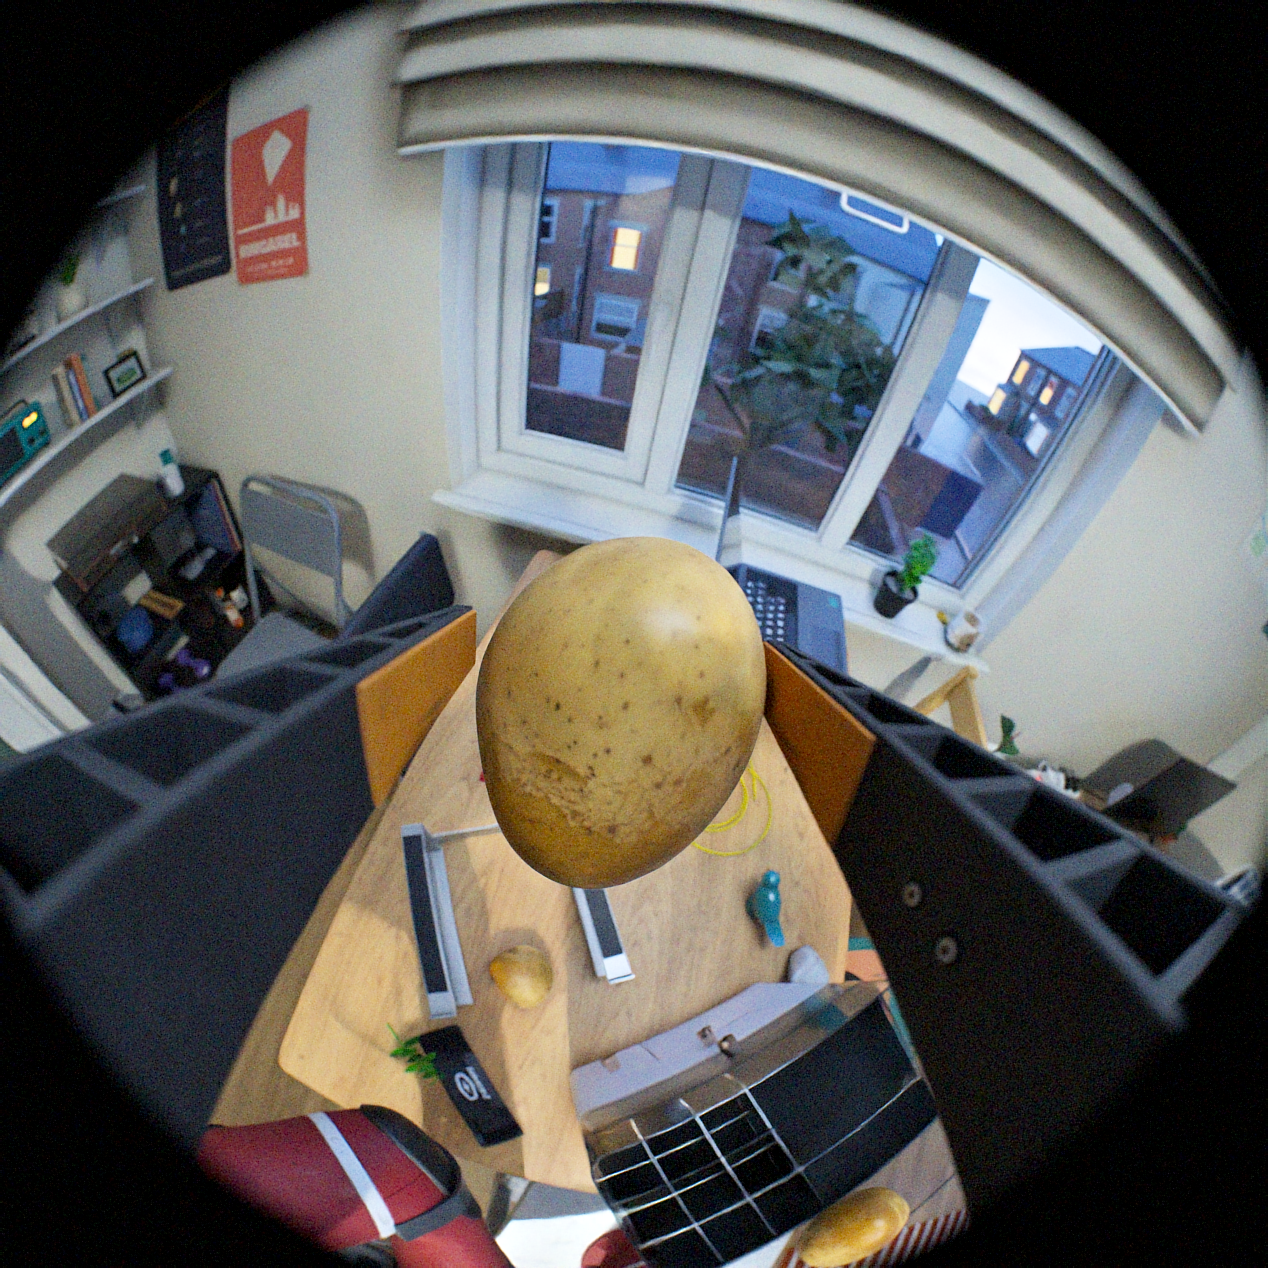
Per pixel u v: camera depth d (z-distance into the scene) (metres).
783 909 0.606
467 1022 0.445
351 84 0.328
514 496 1.072
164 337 0.789
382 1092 0.350
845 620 0.978
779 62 0.249
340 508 1.189
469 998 0.463
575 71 0.313
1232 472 0.355
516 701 0.086
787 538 1.061
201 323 0.757
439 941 0.415
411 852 0.472
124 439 0.897
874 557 1.043
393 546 1.253
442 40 0.251
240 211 0.518
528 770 0.085
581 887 0.094
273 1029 0.748
